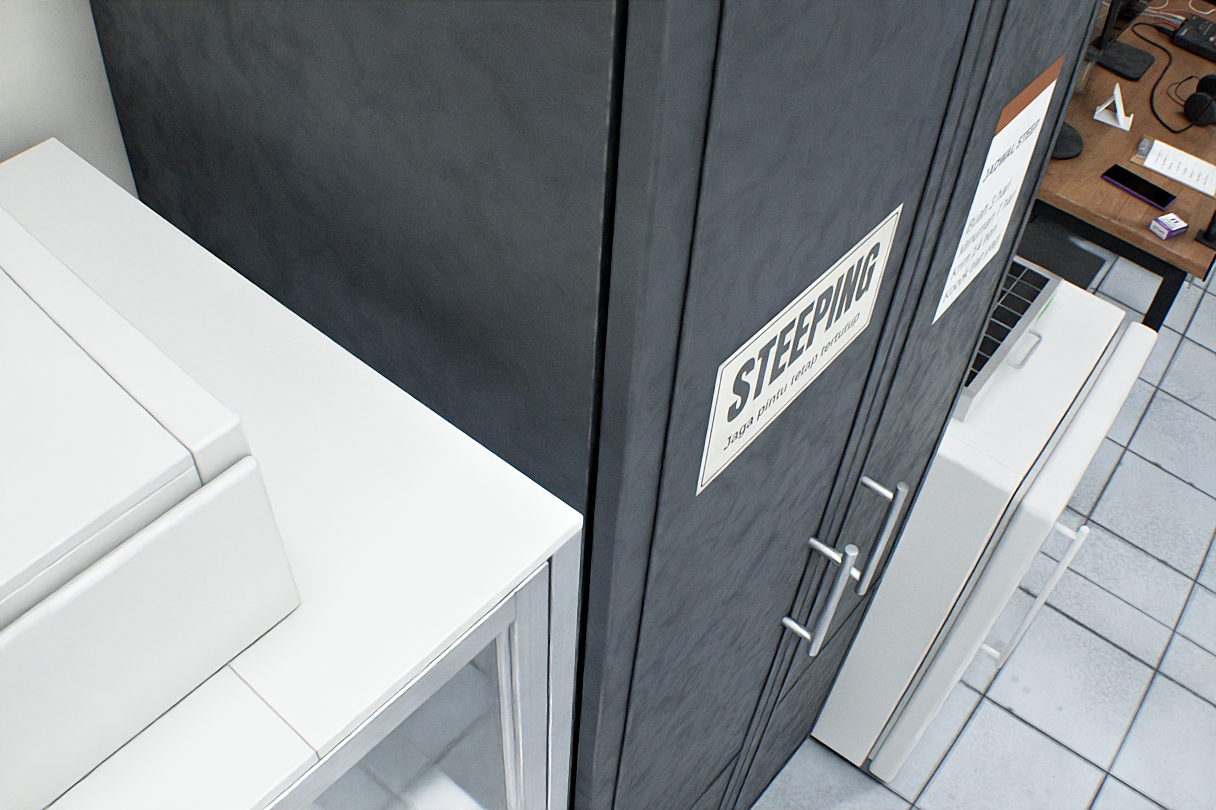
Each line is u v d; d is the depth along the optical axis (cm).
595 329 43.1
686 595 65.9
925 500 133.2
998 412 132.5
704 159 38.0
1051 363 140.1
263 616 35.1
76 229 53.2
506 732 47.9
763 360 54.7
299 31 45.6
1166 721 189.2
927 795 178.8
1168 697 193.3
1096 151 203.1
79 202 55.0
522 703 46.2
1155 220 181.5
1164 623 206.8
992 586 133.1
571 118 37.1
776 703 121.7
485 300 47.4
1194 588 213.6
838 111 46.3
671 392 47.0
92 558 28.1
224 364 46.0
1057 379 137.8
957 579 136.9
